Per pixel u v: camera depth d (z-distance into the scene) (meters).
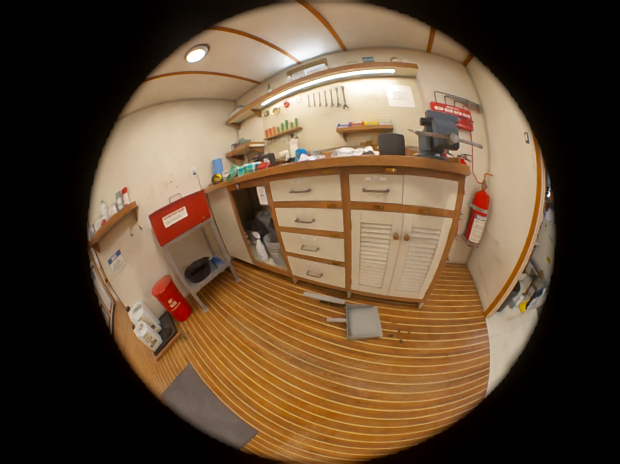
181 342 0.503
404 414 0.169
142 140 0.311
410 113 0.664
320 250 0.834
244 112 1.012
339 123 0.920
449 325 0.544
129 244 0.399
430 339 0.526
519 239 0.241
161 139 0.518
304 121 1.007
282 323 0.816
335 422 0.221
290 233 0.872
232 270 1.150
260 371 0.496
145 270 0.553
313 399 0.361
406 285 0.706
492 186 0.520
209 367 0.423
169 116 0.471
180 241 0.946
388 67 0.439
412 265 0.638
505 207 0.388
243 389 0.362
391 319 0.741
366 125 0.756
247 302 0.978
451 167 0.348
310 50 0.504
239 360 0.537
